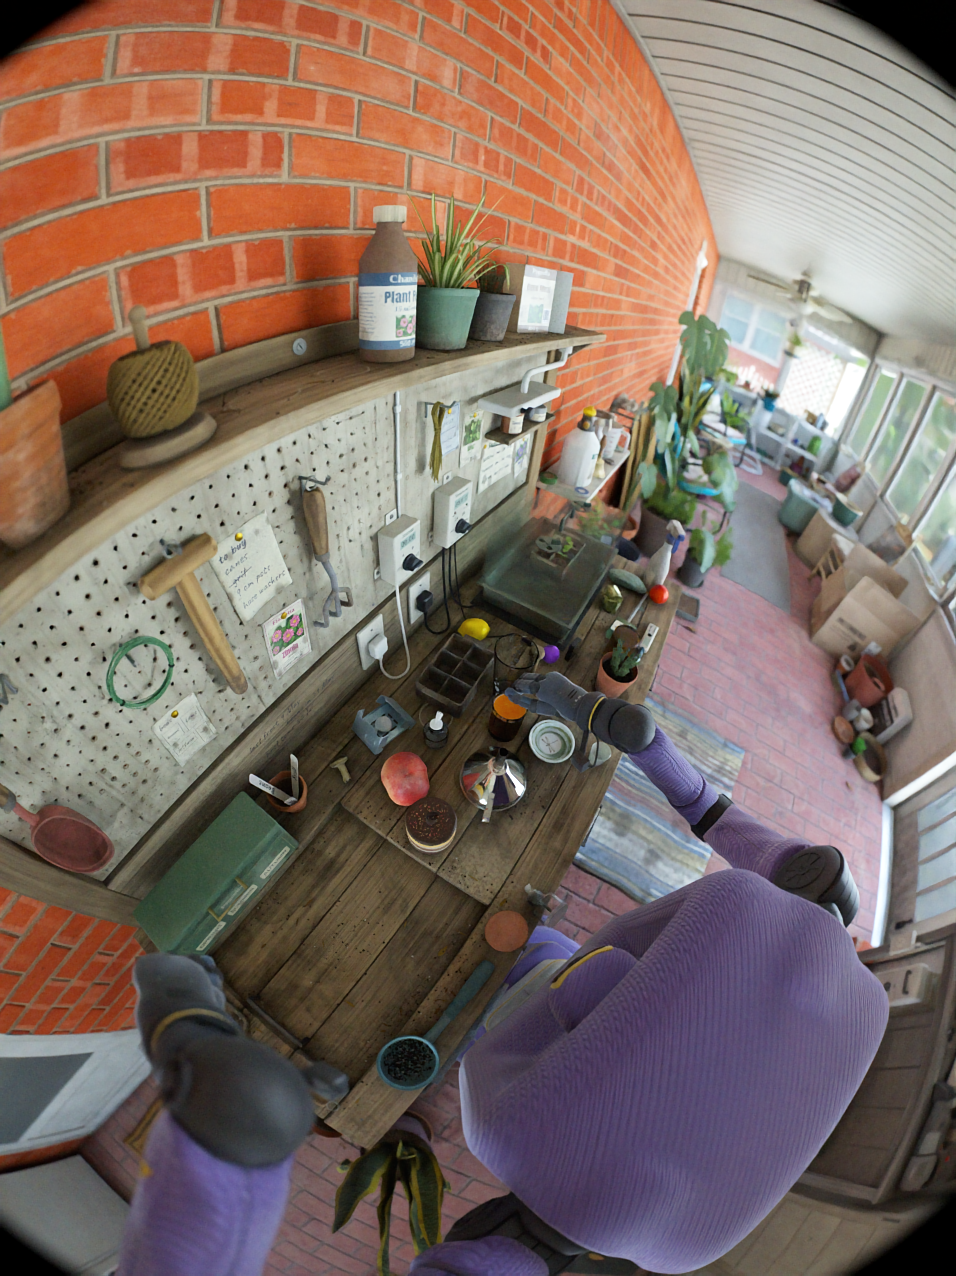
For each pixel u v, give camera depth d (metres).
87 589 0.305
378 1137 0.340
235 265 0.282
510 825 0.725
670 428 1.944
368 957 0.576
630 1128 0.162
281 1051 0.423
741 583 2.710
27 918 0.313
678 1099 0.173
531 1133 0.173
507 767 0.729
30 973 0.306
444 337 0.472
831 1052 0.158
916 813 1.301
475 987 0.512
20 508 0.163
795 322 2.308
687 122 0.673
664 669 2.132
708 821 0.613
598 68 0.315
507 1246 0.086
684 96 0.480
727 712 1.969
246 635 0.551
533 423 0.925
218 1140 0.066
